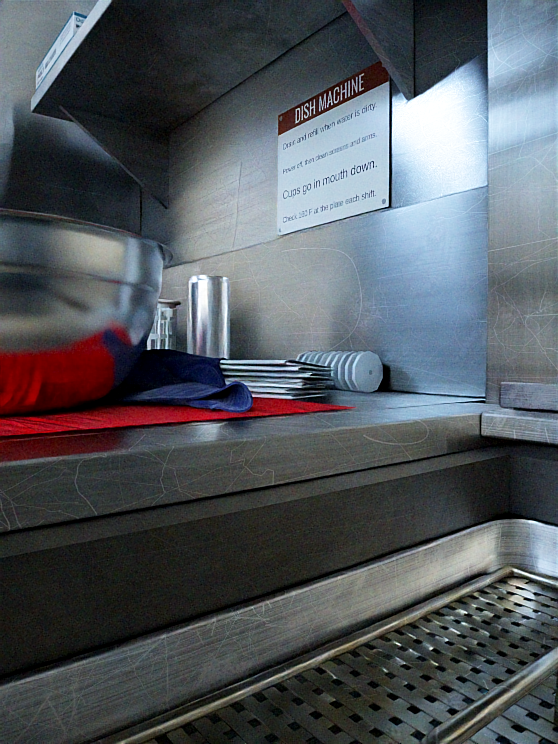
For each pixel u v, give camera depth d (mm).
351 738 217
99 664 214
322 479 328
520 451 424
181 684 238
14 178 1164
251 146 967
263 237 942
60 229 319
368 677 259
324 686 251
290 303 807
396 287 648
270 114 921
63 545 211
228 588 259
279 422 361
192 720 224
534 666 202
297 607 278
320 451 330
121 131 1152
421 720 227
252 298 883
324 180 813
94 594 219
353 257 704
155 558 235
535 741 212
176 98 1049
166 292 1126
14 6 1147
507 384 464
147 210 1314
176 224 1196
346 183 776
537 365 468
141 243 376
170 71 945
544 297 463
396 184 709
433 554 347
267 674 252
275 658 270
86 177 1259
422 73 672
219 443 286
